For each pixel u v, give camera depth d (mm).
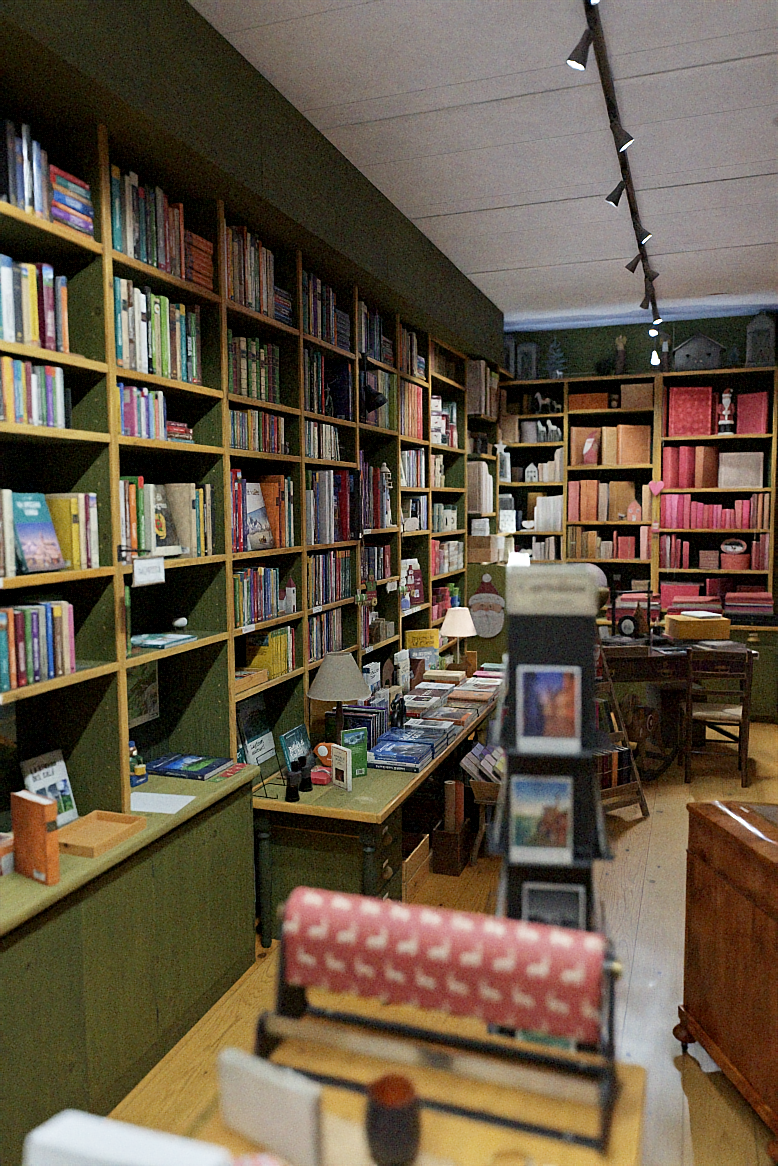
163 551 2993
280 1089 1141
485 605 6676
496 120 3504
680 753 5862
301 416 3869
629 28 2833
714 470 7262
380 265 4292
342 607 4616
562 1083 1184
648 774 5509
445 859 4171
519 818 1542
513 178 4129
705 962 2680
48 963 2287
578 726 1514
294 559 3940
